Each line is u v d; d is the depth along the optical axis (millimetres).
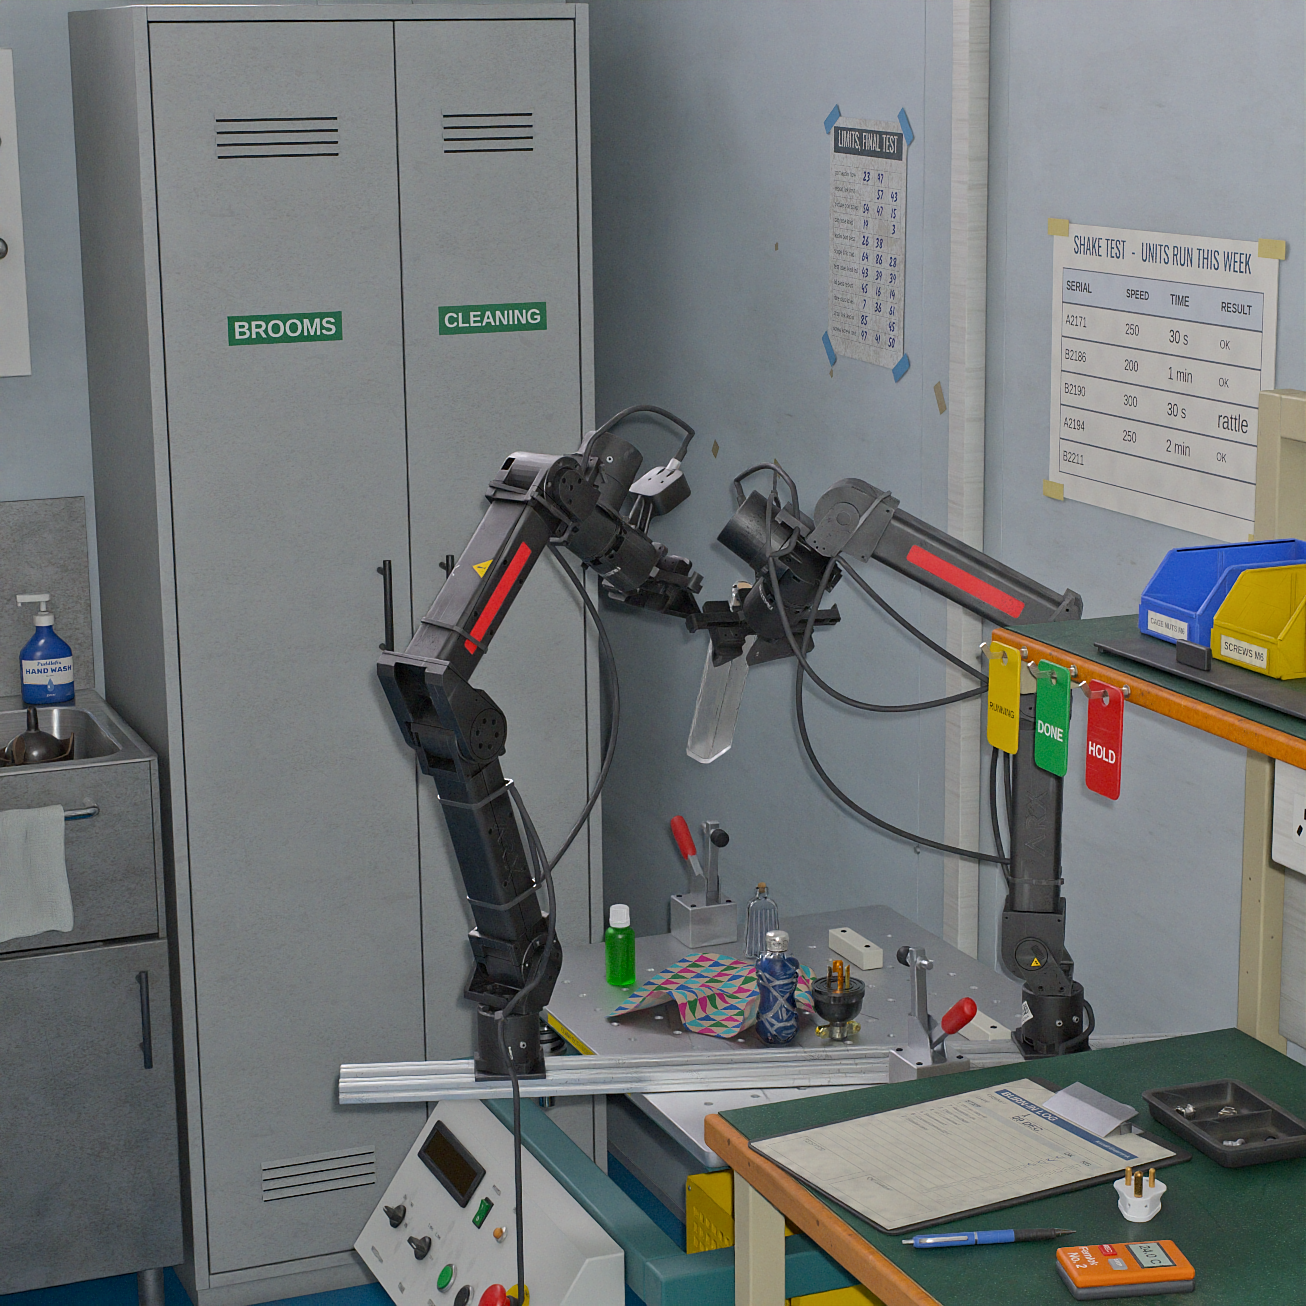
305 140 3771
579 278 3963
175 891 3912
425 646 2597
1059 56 2993
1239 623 2389
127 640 4071
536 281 3936
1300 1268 2176
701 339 3969
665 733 4236
